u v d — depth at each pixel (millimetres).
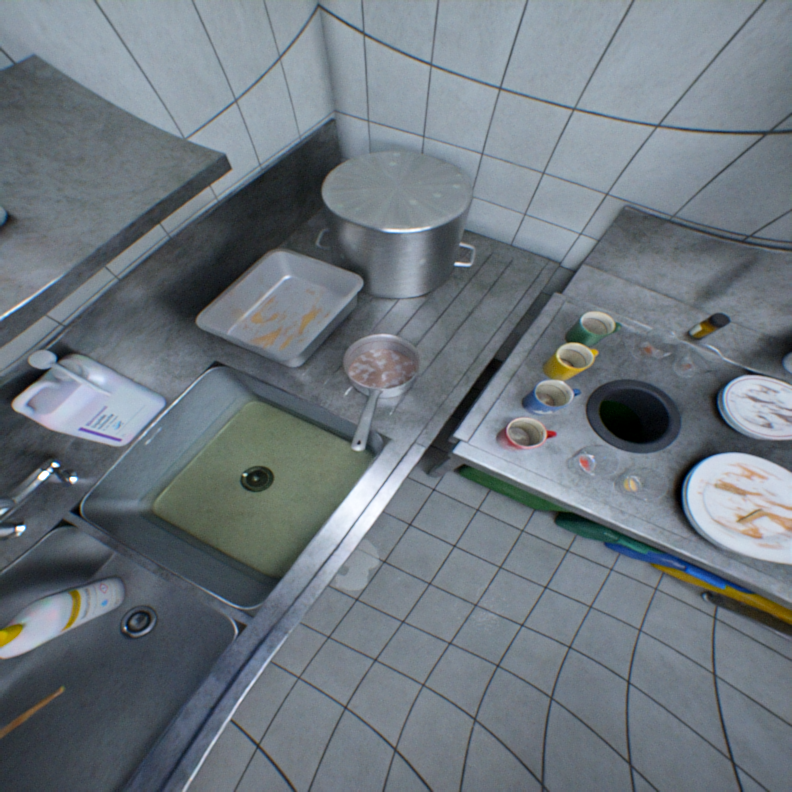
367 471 884
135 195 488
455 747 1379
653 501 862
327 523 841
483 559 1613
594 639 1492
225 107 736
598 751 1395
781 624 1339
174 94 663
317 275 1025
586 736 1402
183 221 816
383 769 1364
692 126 710
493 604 1544
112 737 950
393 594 1558
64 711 968
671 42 665
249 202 923
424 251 886
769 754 1433
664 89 691
